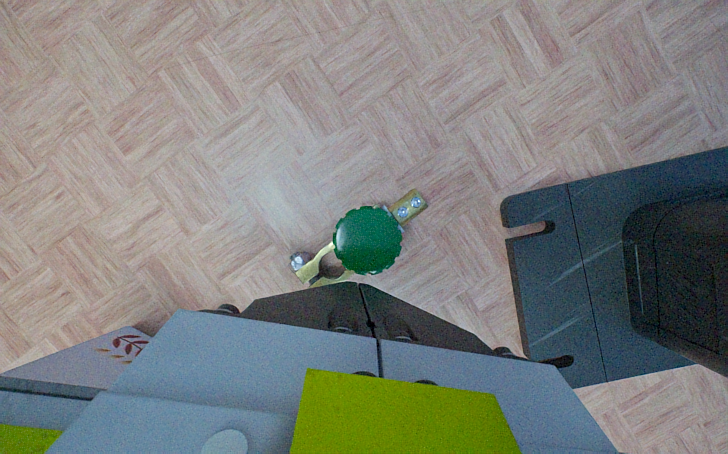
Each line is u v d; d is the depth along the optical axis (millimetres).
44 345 198
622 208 174
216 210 185
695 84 174
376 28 170
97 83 175
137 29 171
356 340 65
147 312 194
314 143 179
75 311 194
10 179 183
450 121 177
